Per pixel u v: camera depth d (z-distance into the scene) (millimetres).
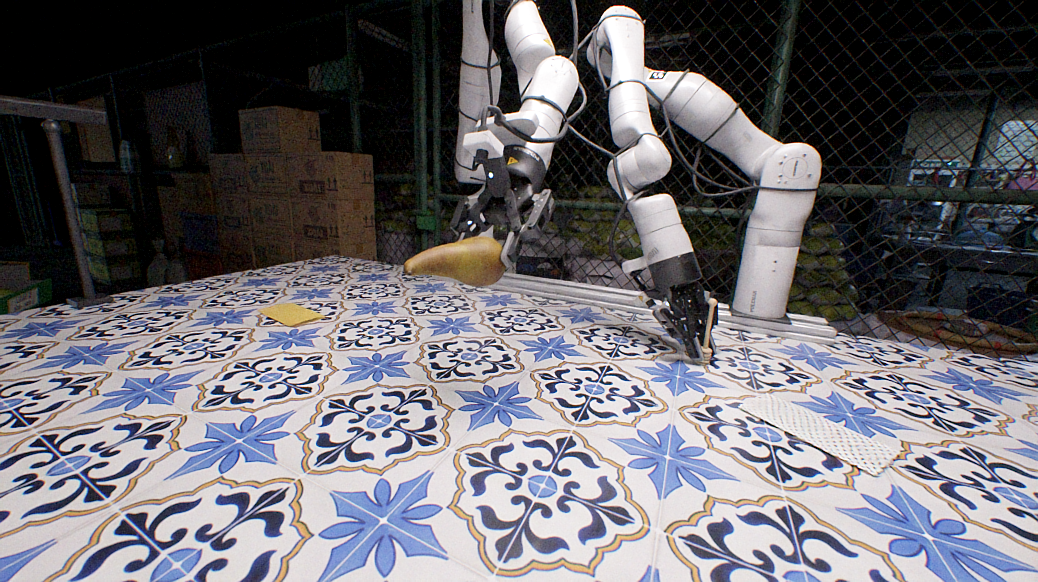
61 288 3869
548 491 358
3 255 5295
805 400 527
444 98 7090
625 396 526
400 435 431
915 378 598
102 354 597
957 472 393
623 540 310
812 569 288
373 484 360
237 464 378
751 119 10207
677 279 612
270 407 475
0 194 7033
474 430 444
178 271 3327
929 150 6226
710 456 411
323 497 343
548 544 304
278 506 331
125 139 3646
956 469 398
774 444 433
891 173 3503
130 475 358
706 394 536
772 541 311
